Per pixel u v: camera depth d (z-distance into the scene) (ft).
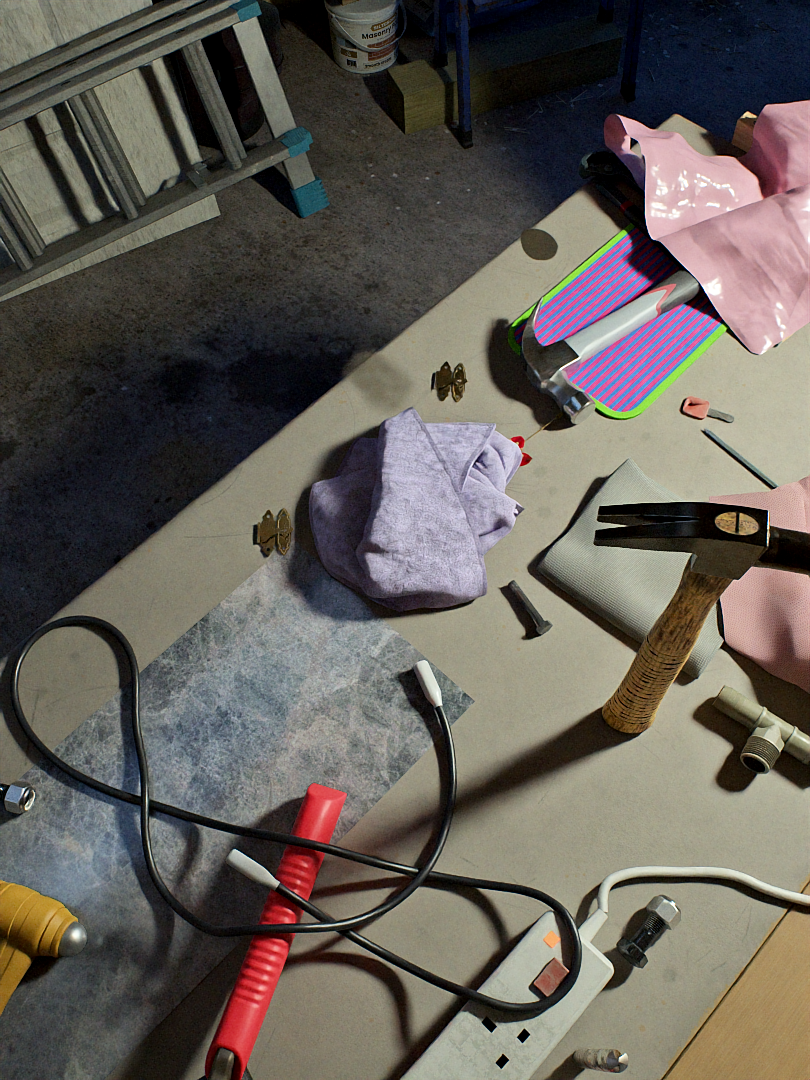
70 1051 2.195
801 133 3.343
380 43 8.582
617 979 2.250
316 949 2.301
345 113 8.553
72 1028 2.220
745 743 2.523
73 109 6.255
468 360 3.176
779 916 2.308
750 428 3.017
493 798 2.470
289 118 7.350
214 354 7.211
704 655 2.575
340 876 2.384
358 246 7.726
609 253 3.385
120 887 2.378
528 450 2.995
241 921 2.333
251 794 2.486
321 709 2.596
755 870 2.364
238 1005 2.071
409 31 9.142
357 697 2.610
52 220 7.335
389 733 2.558
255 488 2.951
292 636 2.703
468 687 2.620
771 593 2.693
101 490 6.641
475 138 8.342
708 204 3.434
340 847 2.267
